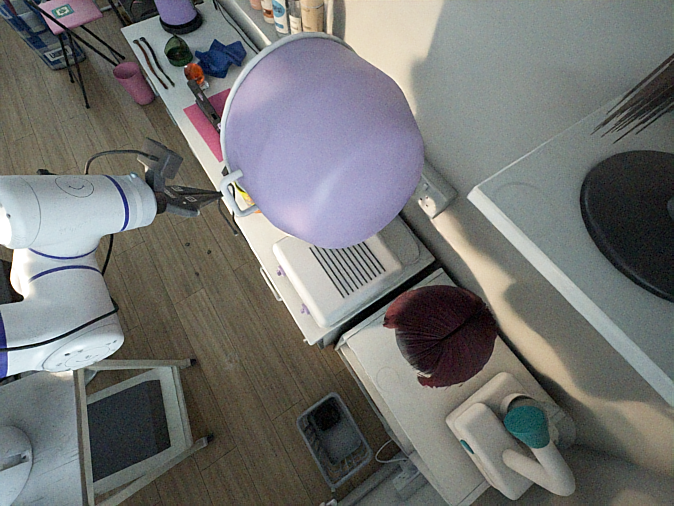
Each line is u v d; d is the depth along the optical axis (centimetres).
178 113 104.3
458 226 69.3
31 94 218.4
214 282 162.8
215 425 136.3
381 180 36.9
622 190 24.6
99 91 219.8
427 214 77.9
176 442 115.1
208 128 101.0
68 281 43.2
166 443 112.3
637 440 56.4
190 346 149.8
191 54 114.2
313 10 60.6
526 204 25.4
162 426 113.8
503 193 25.8
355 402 140.1
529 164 27.1
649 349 20.8
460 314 46.3
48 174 41.3
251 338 151.3
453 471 64.0
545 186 26.1
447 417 66.2
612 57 31.6
